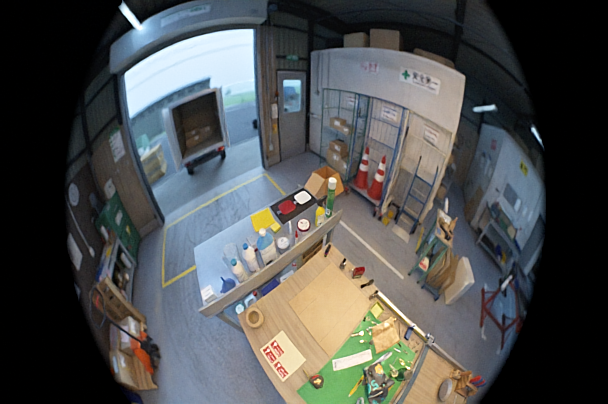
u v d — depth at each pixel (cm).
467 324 66.3
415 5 94.2
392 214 239.4
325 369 51.4
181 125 329.5
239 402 57.8
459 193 313.6
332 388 42.6
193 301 127.8
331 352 58.3
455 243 180.4
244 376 81.8
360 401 33.8
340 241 213.4
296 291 86.8
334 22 282.7
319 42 306.4
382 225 233.6
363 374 45.4
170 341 75.6
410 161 212.9
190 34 110.2
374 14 207.1
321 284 90.0
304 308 78.3
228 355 94.5
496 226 95.4
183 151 315.3
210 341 99.5
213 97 378.1
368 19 240.6
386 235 217.4
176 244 184.6
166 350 63.4
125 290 67.3
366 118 236.3
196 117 389.5
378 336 60.9
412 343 50.8
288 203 137.6
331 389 42.3
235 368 85.8
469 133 249.4
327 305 79.5
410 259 179.1
